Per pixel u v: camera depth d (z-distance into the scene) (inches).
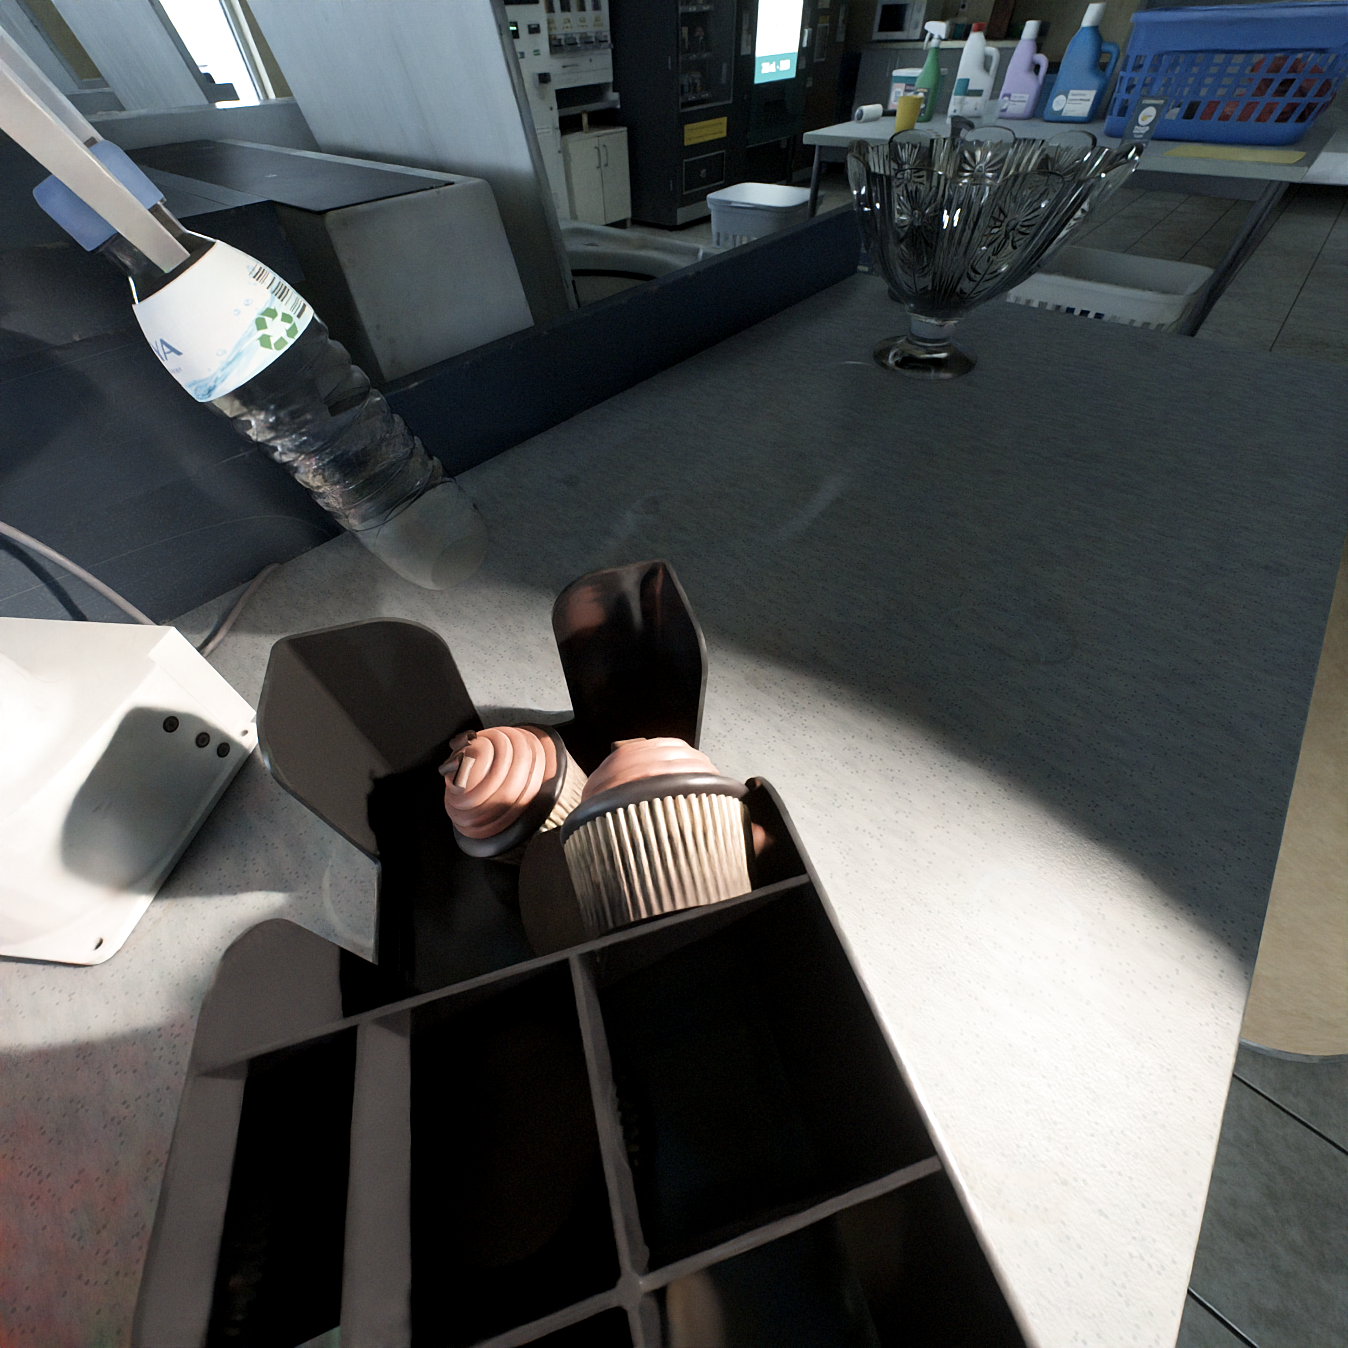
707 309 26.00
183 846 11.34
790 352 26.60
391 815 11.13
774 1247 7.38
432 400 18.51
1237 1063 37.00
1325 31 57.67
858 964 5.54
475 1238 5.69
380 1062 5.45
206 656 14.51
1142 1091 8.38
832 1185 5.16
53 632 11.43
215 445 14.82
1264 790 11.40
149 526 14.60
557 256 23.74
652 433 21.99
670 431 22.04
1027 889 10.32
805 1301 7.07
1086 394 22.75
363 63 23.44
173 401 13.78
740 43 162.78
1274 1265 31.14
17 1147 8.44
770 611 15.29
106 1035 9.35
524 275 25.91
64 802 9.36
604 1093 5.21
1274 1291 30.53
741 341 27.69
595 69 157.73
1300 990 31.91
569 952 5.71
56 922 10.11
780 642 14.54
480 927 10.13
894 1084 5.12
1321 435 20.07
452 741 9.67
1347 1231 31.88
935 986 9.36
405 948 9.95
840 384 24.18
